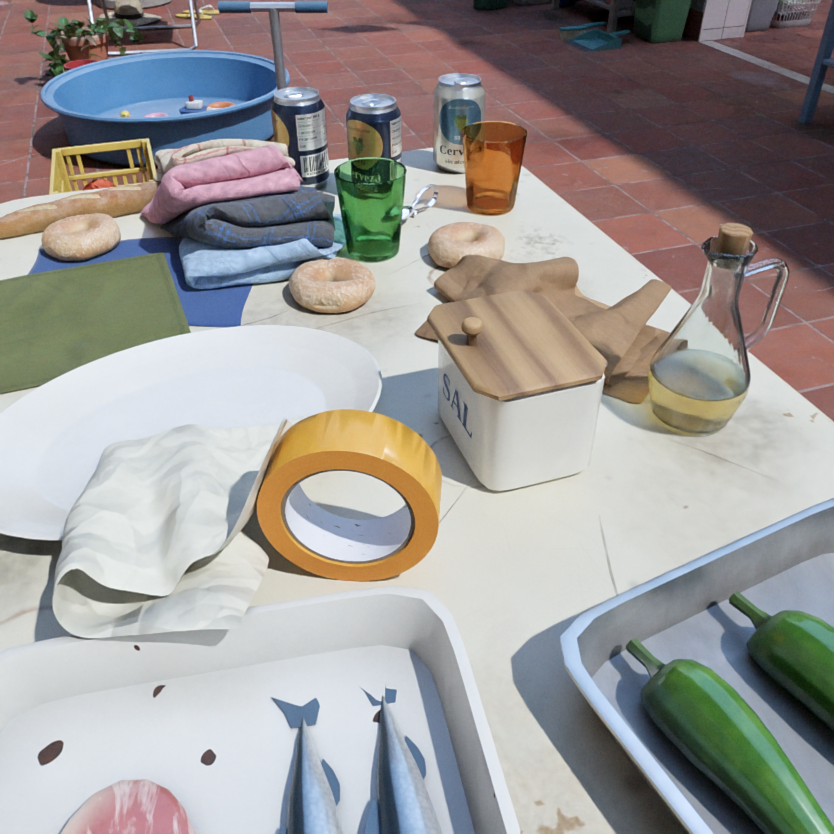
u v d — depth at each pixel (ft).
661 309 2.583
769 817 1.208
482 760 1.255
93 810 1.264
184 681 1.491
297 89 3.289
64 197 3.346
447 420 2.057
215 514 1.643
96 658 1.444
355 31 15.642
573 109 11.646
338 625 1.517
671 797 1.194
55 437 2.051
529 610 1.632
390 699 1.458
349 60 13.907
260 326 2.358
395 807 1.258
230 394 2.197
